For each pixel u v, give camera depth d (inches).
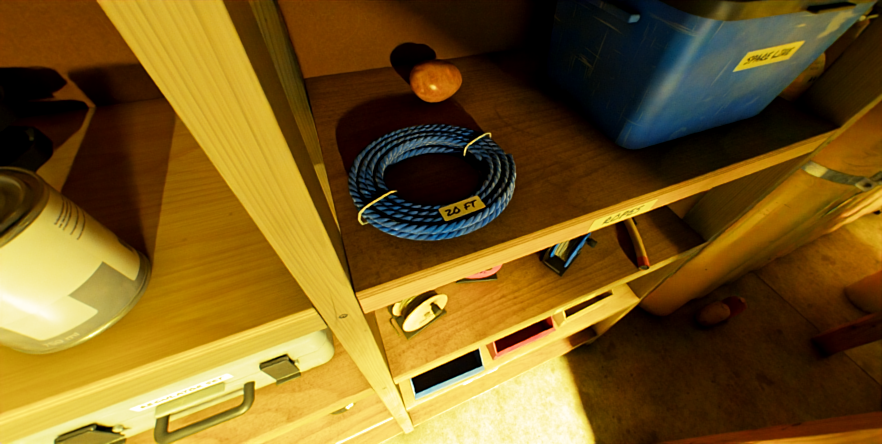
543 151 19.07
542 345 40.39
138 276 11.98
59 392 9.95
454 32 24.89
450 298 28.13
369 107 21.00
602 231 34.03
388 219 13.68
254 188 7.29
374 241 14.24
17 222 8.68
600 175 17.97
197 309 11.85
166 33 4.77
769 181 27.48
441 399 49.09
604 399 55.30
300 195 7.95
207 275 12.74
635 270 31.11
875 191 53.27
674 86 15.88
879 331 54.99
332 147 18.20
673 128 19.18
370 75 23.71
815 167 35.91
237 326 11.54
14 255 8.52
